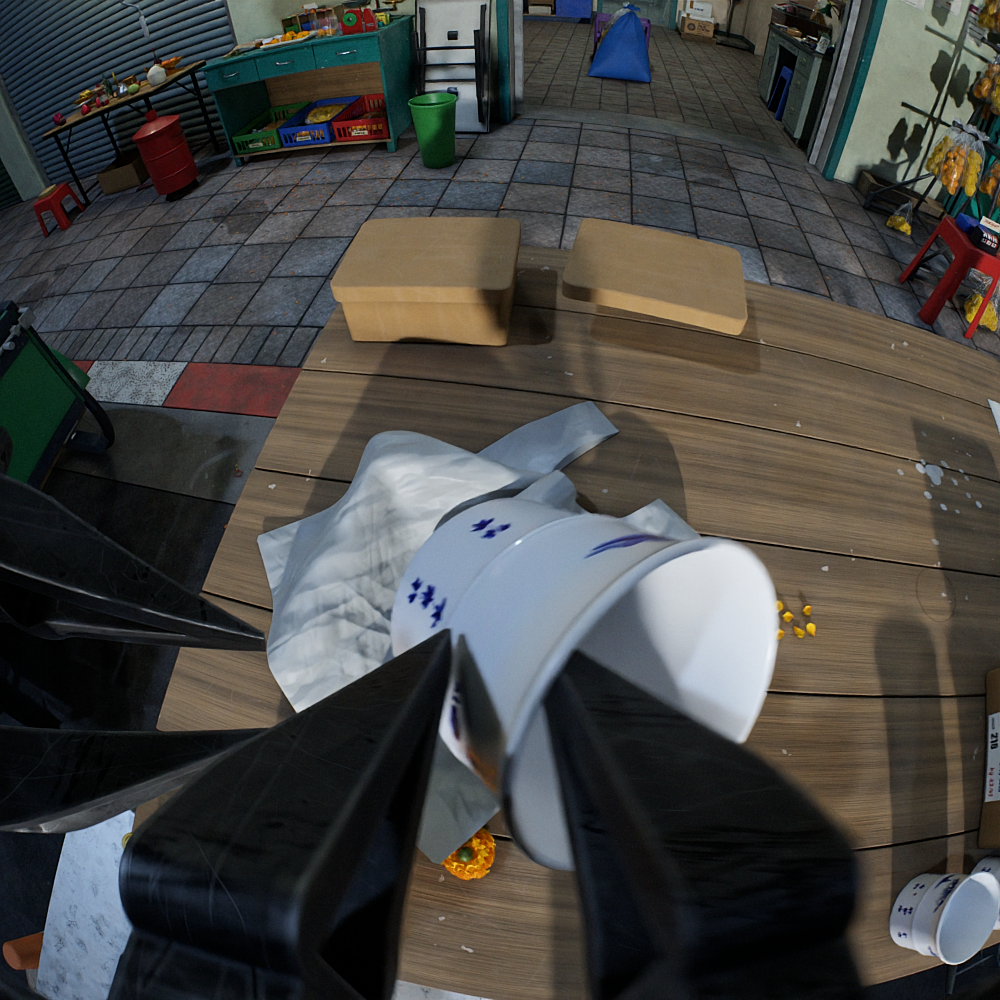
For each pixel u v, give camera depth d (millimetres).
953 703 354
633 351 579
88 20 1933
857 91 1908
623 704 70
